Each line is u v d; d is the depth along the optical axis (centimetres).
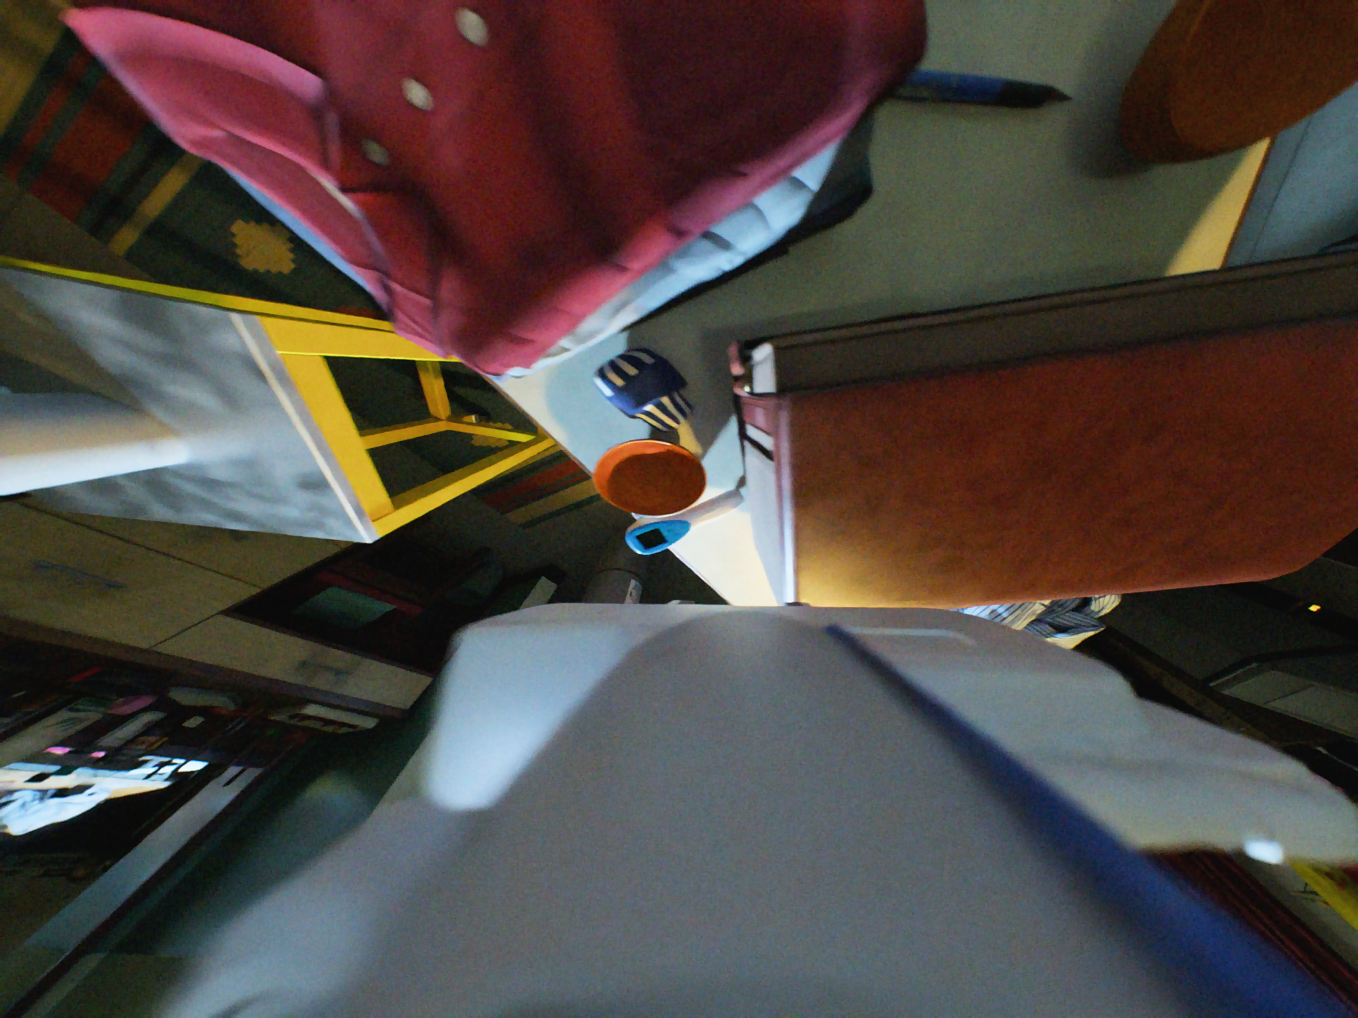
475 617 125.7
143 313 21.5
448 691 7.8
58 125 58.4
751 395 19.0
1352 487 16.5
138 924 64.4
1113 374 12.9
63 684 65.4
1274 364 12.8
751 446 22.3
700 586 164.4
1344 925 220.9
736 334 25.6
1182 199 21.0
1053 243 22.4
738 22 11.6
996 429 14.2
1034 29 16.5
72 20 12.0
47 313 21.3
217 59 12.4
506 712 7.2
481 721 7.2
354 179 14.7
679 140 13.1
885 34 11.3
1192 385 13.2
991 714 6.1
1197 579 20.7
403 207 15.1
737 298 24.0
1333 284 12.5
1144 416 13.9
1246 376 13.0
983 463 15.2
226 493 31.7
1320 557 111.8
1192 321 13.1
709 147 13.0
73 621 57.6
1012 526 17.6
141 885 65.2
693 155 13.2
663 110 12.9
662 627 10.6
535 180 14.4
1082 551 18.9
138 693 64.6
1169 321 13.1
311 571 115.8
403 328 18.7
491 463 59.9
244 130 13.6
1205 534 18.3
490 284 16.7
